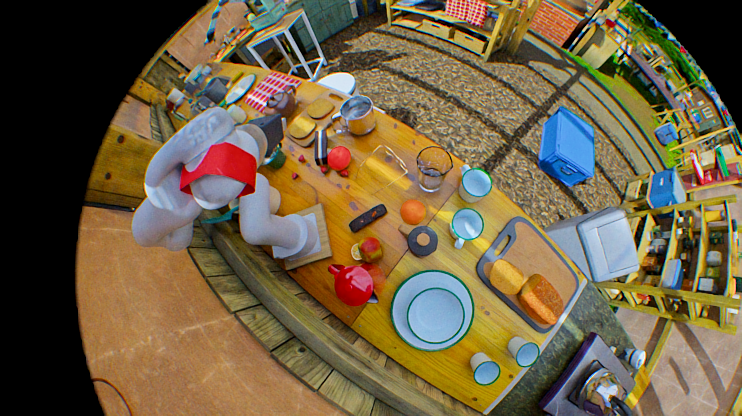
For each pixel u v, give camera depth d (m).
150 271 0.182
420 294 0.607
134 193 0.136
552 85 1.512
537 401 0.714
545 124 1.516
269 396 0.276
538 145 1.550
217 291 0.320
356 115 0.615
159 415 0.068
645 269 1.155
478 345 0.695
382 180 0.658
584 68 1.493
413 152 0.656
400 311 0.666
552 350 0.703
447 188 0.666
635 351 0.643
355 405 0.377
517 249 0.664
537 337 0.701
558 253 0.670
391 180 0.659
